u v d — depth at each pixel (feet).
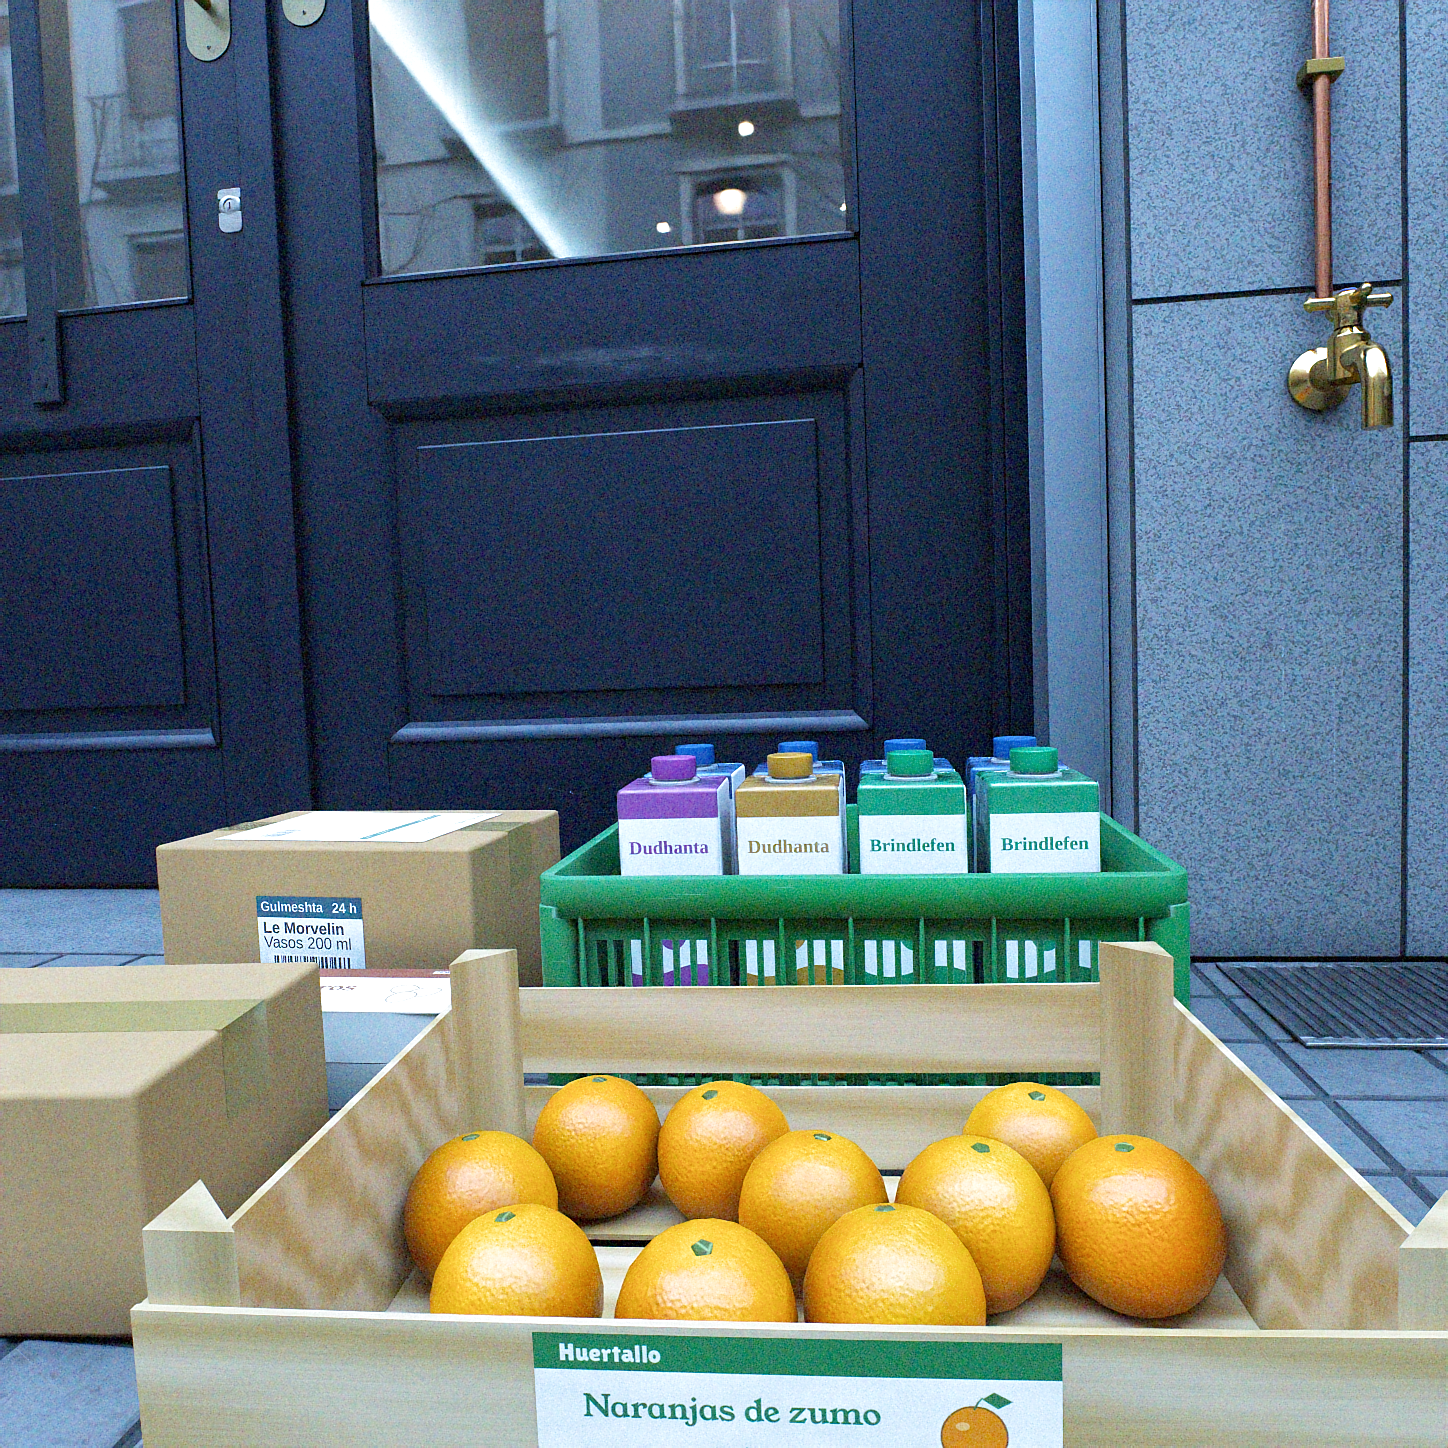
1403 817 3.068
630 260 4.265
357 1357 0.977
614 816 4.439
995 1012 1.876
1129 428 3.115
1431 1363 0.886
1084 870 2.177
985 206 3.889
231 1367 0.990
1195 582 3.098
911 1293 1.251
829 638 4.308
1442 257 2.938
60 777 4.812
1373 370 2.643
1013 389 3.912
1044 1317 1.475
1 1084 1.537
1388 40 2.918
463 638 4.508
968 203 4.059
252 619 4.617
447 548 4.490
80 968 2.146
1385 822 3.068
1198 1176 1.470
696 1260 1.275
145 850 4.774
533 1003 1.953
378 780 4.583
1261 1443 0.904
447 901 2.709
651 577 4.371
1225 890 3.147
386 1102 1.574
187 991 1.966
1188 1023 1.679
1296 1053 2.432
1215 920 3.158
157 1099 1.556
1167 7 2.996
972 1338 0.922
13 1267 1.523
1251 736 3.106
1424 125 2.920
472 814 3.264
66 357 4.660
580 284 4.301
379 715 4.561
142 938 3.904
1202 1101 1.624
